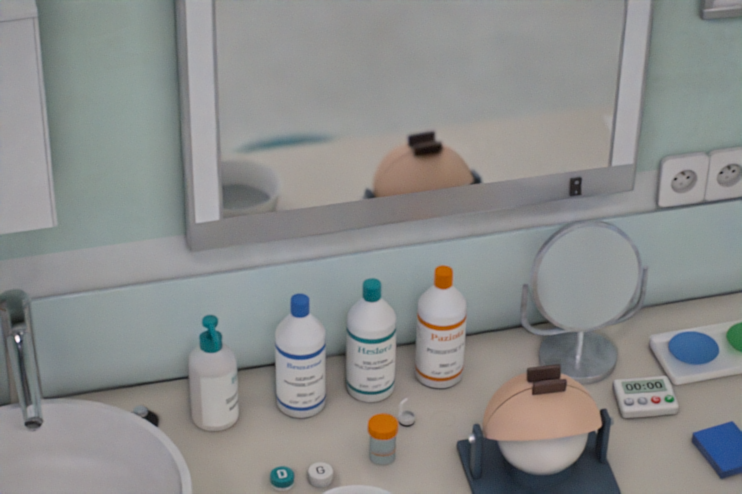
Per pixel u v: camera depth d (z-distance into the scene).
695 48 2.538
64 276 2.491
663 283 2.769
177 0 2.264
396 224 2.585
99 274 2.504
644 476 2.490
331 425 2.562
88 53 2.301
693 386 2.639
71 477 2.427
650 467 2.504
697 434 2.534
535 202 2.586
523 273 2.686
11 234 2.429
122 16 2.283
